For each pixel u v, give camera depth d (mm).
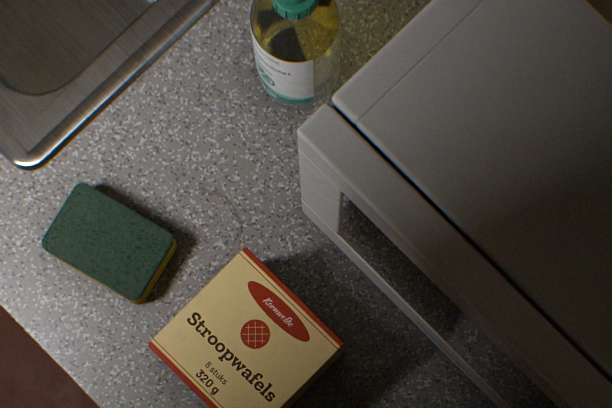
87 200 1118
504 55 885
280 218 1149
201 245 1147
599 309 868
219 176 1153
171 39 1161
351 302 1141
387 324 1140
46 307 1142
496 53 885
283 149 1155
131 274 1112
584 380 866
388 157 882
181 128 1157
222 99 1159
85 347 1138
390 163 891
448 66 885
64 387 2048
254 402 1053
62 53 1339
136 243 1115
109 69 1160
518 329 869
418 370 1136
